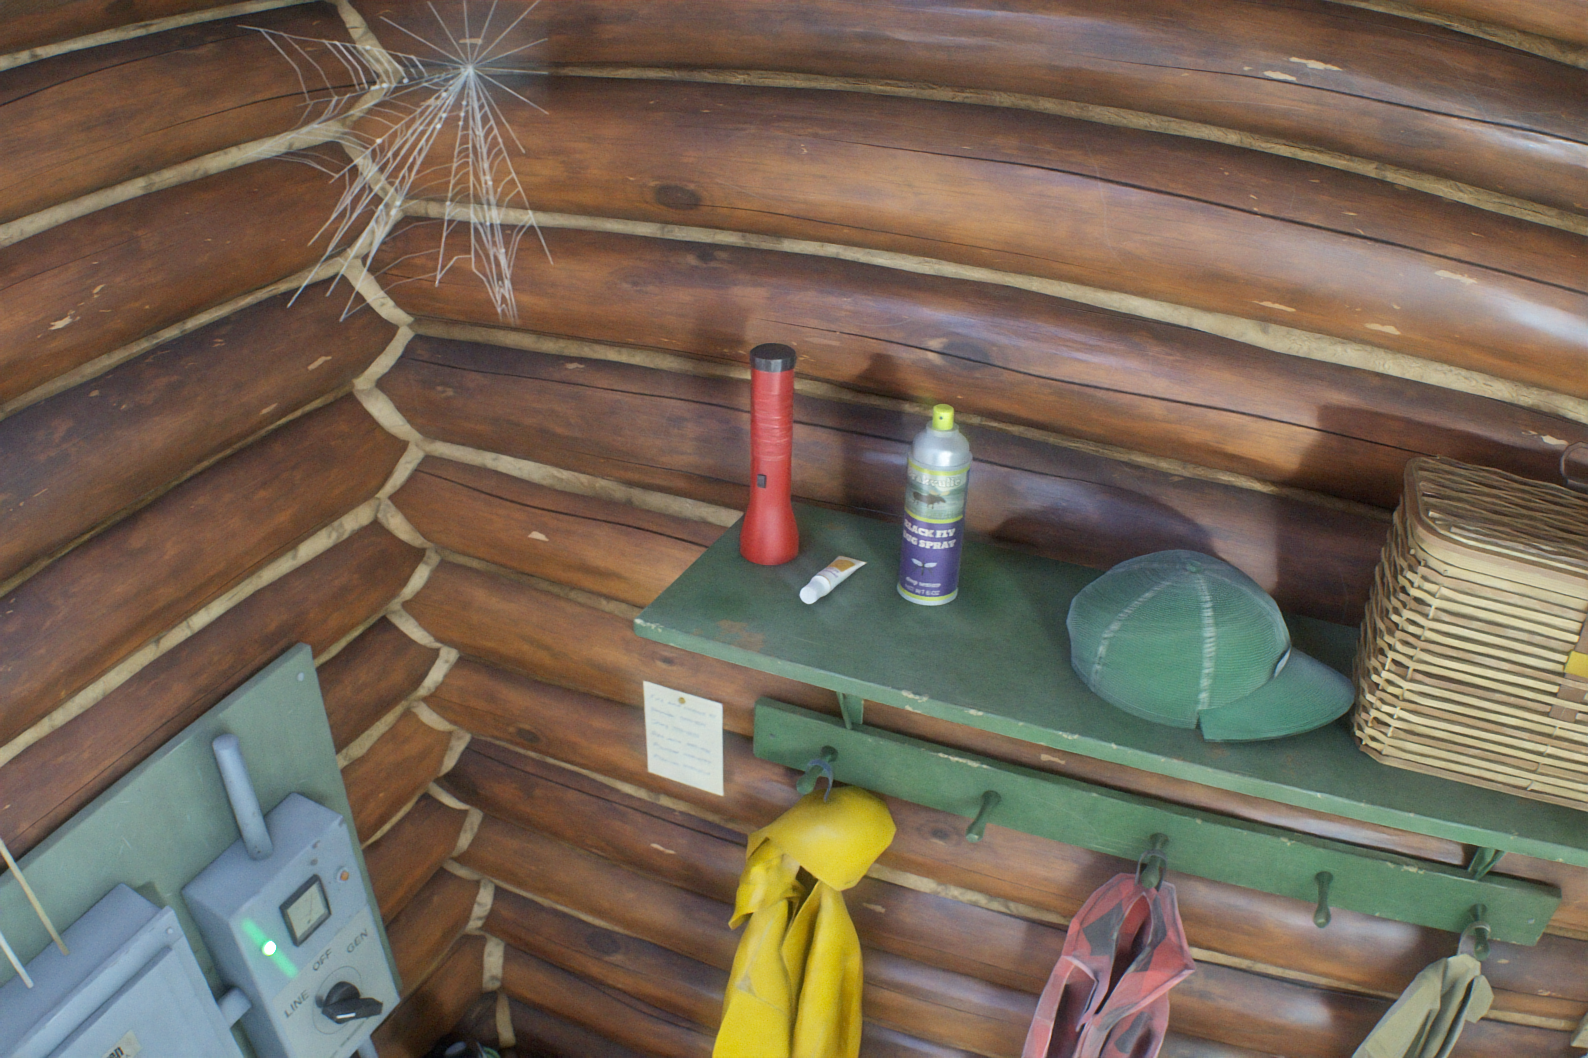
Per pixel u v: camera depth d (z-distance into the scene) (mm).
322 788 1431
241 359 1205
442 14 1176
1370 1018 1273
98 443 1032
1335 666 992
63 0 830
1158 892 1226
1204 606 903
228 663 1277
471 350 1406
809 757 1387
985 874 1394
